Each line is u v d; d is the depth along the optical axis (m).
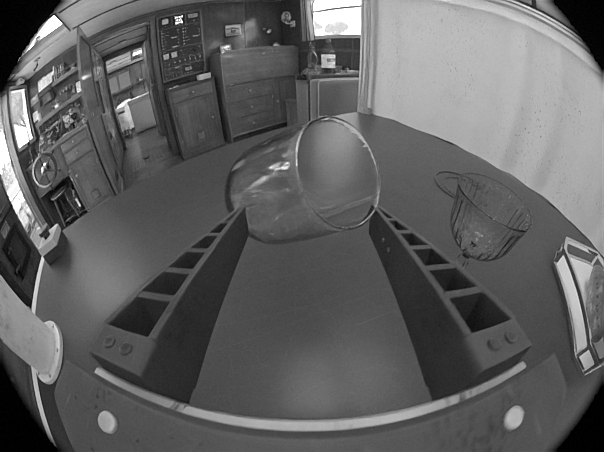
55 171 1.060
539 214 0.371
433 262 0.088
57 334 0.160
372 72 0.773
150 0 0.886
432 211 0.376
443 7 0.369
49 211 1.201
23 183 0.739
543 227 0.334
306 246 0.322
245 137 2.755
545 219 0.356
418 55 0.567
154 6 1.073
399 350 0.206
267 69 2.329
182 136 2.221
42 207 1.074
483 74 0.429
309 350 0.213
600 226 0.224
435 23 0.436
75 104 1.148
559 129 0.293
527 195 0.435
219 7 1.682
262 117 2.702
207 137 2.451
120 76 3.782
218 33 1.941
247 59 2.091
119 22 0.988
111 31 1.003
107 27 0.916
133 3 0.759
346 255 0.308
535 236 0.315
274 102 2.682
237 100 2.344
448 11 0.369
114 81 3.730
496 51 0.341
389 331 0.224
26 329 0.088
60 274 0.258
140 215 0.388
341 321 0.237
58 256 0.287
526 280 0.244
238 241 0.128
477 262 0.284
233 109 2.381
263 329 0.231
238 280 0.280
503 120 0.458
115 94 4.116
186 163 0.551
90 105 1.113
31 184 0.873
